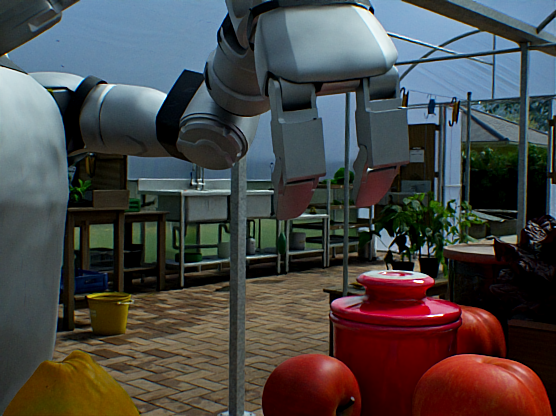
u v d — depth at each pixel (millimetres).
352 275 7545
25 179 534
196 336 4580
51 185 574
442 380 418
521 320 517
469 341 580
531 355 513
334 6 441
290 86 413
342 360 525
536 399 411
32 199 542
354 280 7176
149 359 3992
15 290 538
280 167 424
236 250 3006
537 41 5223
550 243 524
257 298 6043
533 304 495
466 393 402
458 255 665
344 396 456
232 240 3021
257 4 468
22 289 547
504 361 432
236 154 620
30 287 558
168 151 658
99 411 356
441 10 4264
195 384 3521
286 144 414
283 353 4163
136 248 6311
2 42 309
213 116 603
